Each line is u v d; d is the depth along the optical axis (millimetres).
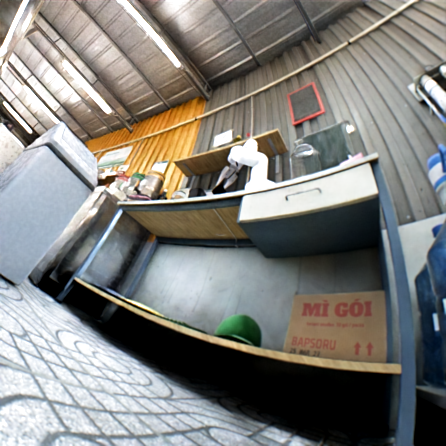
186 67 2639
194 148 2127
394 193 333
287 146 1168
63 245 1160
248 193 710
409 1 582
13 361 158
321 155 790
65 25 3749
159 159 2439
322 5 1459
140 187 1805
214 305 664
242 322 368
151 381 241
